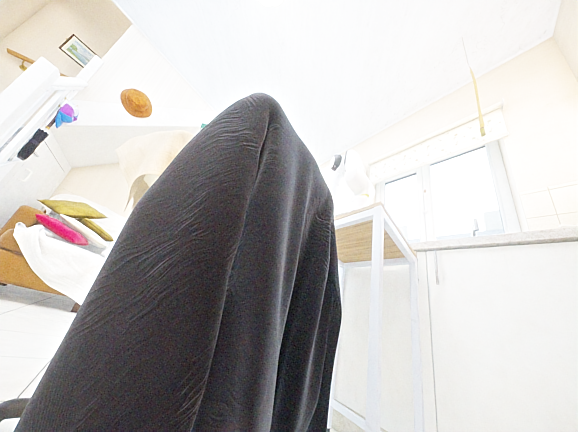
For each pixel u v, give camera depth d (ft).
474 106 5.023
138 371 0.567
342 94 6.598
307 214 1.515
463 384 2.251
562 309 1.943
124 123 6.061
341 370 3.358
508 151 4.145
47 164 5.546
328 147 8.597
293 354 1.213
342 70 6.016
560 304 1.962
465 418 2.148
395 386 2.717
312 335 1.238
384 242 2.806
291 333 1.322
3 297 4.320
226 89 7.629
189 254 0.709
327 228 1.627
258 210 0.931
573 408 1.717
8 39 6.088
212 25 5.975
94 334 0.578
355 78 6.099
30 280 4.292
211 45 6.455
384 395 2.773
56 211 5.236
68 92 5.040
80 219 5.730
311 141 8.581
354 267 3.789
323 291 1.397
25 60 6.181
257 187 0.998
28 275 4.279
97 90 5.667
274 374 0.796
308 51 5.850
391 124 6.962
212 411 0.687
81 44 7.356
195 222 0.754
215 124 0.989
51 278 4.463
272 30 5.667
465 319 2.438
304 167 1.399
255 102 1.118
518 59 4.656
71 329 0.582
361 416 3.024
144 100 6.199
